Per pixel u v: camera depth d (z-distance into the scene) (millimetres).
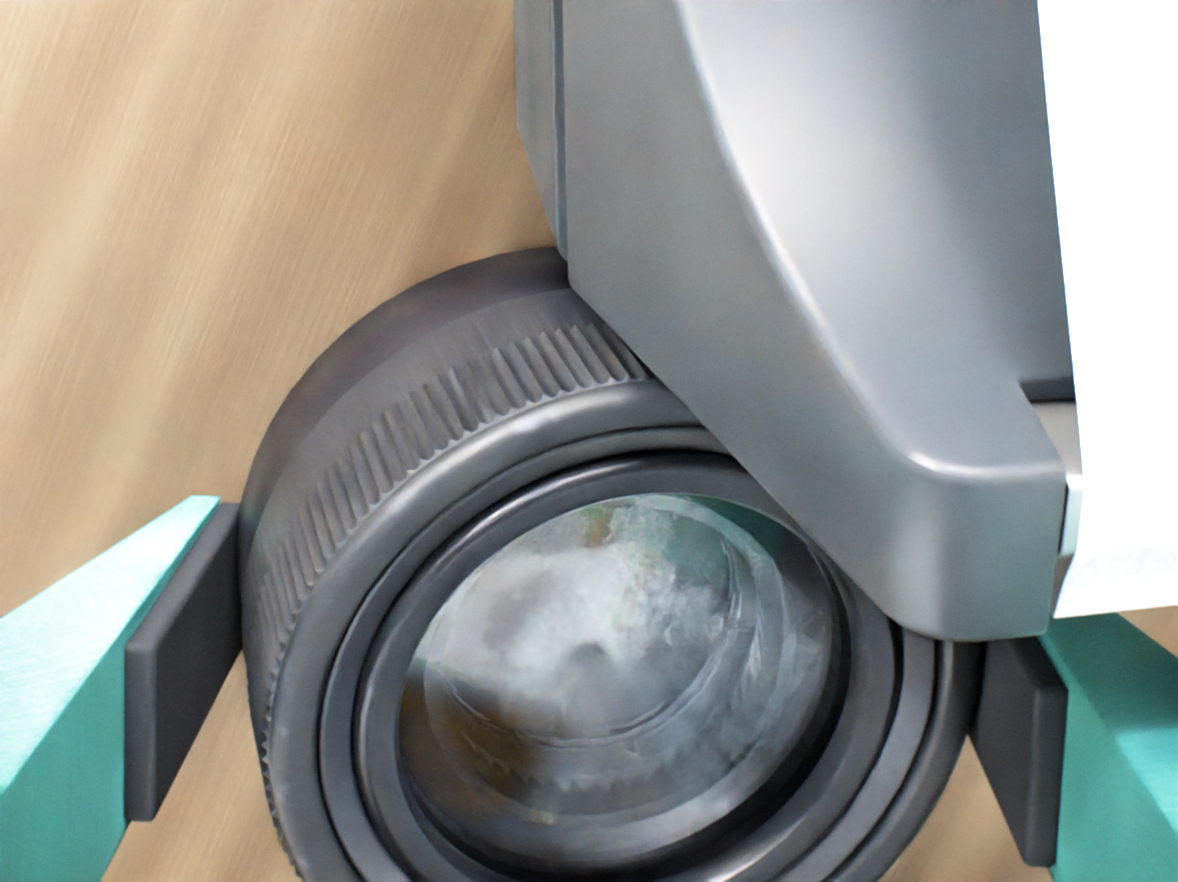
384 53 153
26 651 123
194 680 141
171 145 152
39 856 109
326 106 154
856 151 111
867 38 114
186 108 151
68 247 153
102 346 156
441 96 155
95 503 160
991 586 100
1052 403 105
